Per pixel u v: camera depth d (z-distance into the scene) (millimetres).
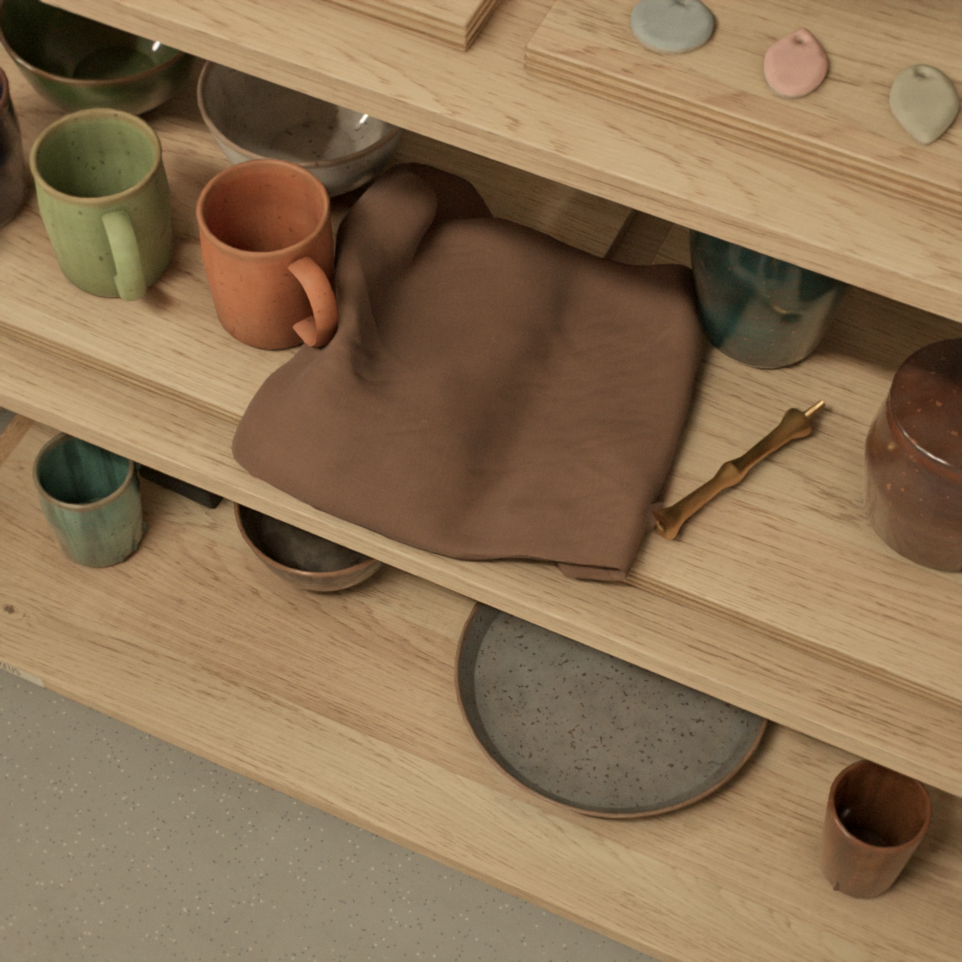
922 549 1186
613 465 1230
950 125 891
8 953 1671
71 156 1306
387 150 1330
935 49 919
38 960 1668
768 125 891
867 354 1305
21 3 1405
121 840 1731
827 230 879
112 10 964
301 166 1299
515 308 1291
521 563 1231
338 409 1223
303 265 1227
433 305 1306
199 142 1408
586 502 1219
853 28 926
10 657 1649
